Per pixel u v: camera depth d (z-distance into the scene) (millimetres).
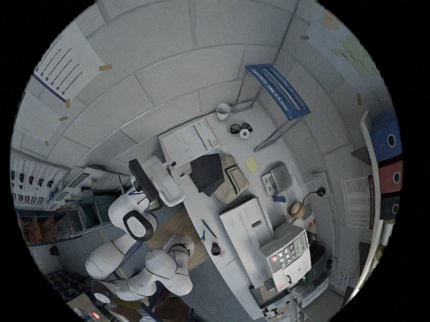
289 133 657
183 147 709
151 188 288
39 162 196
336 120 296
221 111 729
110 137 521
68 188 538
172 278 327
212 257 587
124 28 124
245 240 537
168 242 692
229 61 412
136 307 487
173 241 625
